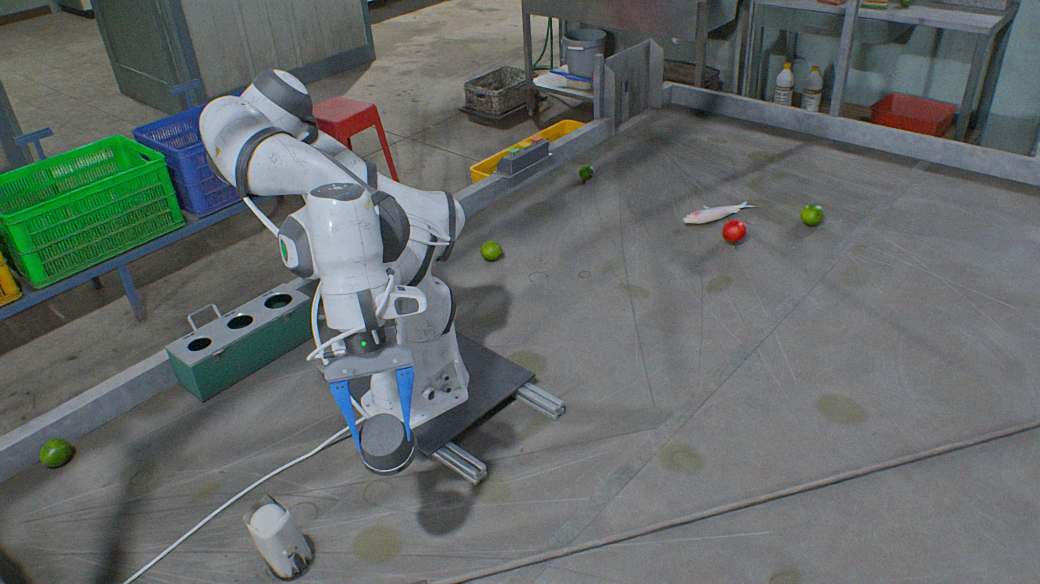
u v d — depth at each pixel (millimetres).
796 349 1688
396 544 1321
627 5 4020
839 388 1577
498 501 1386
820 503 1339
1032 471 1367
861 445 1445
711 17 3893
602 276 1973
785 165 2439
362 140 4662
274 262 3531
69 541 1365
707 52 4446
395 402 1495
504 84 5188
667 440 1485
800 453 1438
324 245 979
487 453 1486
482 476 1422
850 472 1368
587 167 2403
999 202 2168
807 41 4040
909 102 3712
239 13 5040
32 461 1522
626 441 1490
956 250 1977
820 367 1634
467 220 2261
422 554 1301
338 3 5582
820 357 1661
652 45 2774
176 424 1604
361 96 5312
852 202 2217
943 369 1605
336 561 1299
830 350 1678
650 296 1888
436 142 4570
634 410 1560
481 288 1960
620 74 2699
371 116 3872
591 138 2616
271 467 1488
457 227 1461
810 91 3793
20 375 2942
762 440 1471
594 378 1649
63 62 6469
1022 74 3463
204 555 1324
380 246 1011
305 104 1343
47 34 7304
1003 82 3528
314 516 1382
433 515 1369
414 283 1380
